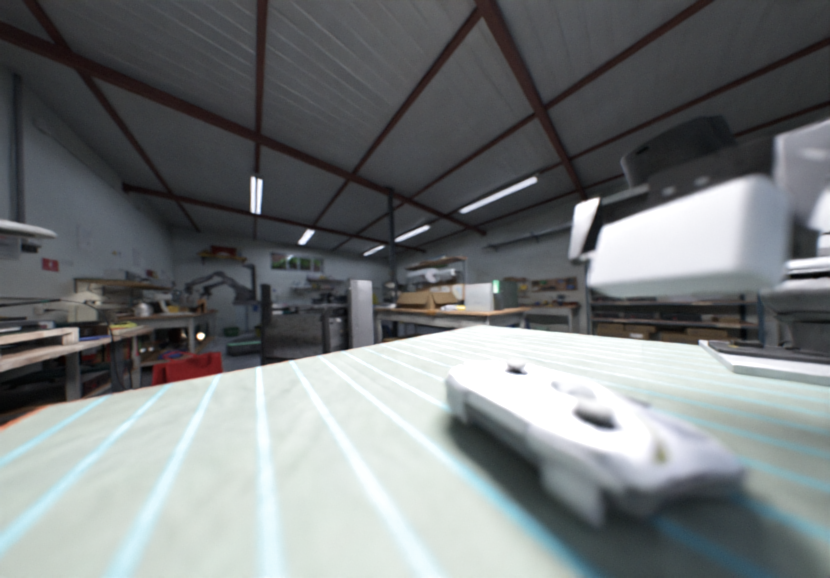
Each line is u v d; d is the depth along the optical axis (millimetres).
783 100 1547
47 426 165
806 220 87
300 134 1768
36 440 147
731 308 2090
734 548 76
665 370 258
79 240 1717
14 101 1257
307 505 96
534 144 1939
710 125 178
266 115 1580
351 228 4050
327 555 77
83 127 1651
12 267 1232
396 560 75
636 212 173
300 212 3287
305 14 1032
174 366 1558
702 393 196
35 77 1287
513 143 1919
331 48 1172
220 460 125
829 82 1421
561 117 1653
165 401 203
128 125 1642
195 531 86
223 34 1101
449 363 305
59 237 1542
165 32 1088
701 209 98
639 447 80
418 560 75
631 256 117
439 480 108
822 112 1659
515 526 85
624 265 118
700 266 89
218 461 124
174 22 1050
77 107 1485
